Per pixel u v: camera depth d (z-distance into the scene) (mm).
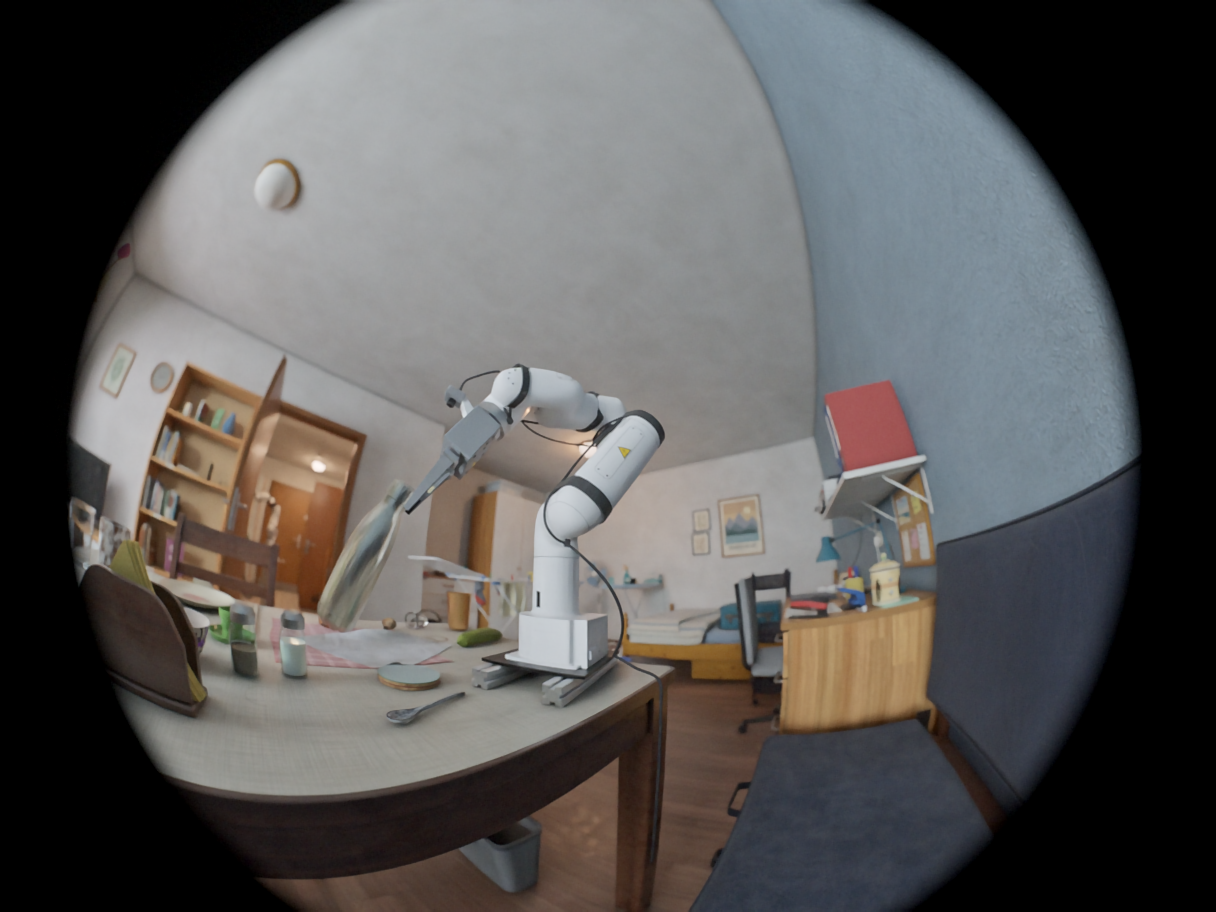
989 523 346
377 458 2442
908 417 765
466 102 566
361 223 980
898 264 495
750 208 1065
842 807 218
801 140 560
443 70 387
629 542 4394
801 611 980
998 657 165
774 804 300
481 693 341
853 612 729
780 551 3229
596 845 494
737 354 2131
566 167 940
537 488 5360
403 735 185
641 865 286
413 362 2147
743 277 1481
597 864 405
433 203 1008
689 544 3898
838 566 2728
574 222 1223
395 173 792
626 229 1263
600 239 1322
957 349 382
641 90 586
